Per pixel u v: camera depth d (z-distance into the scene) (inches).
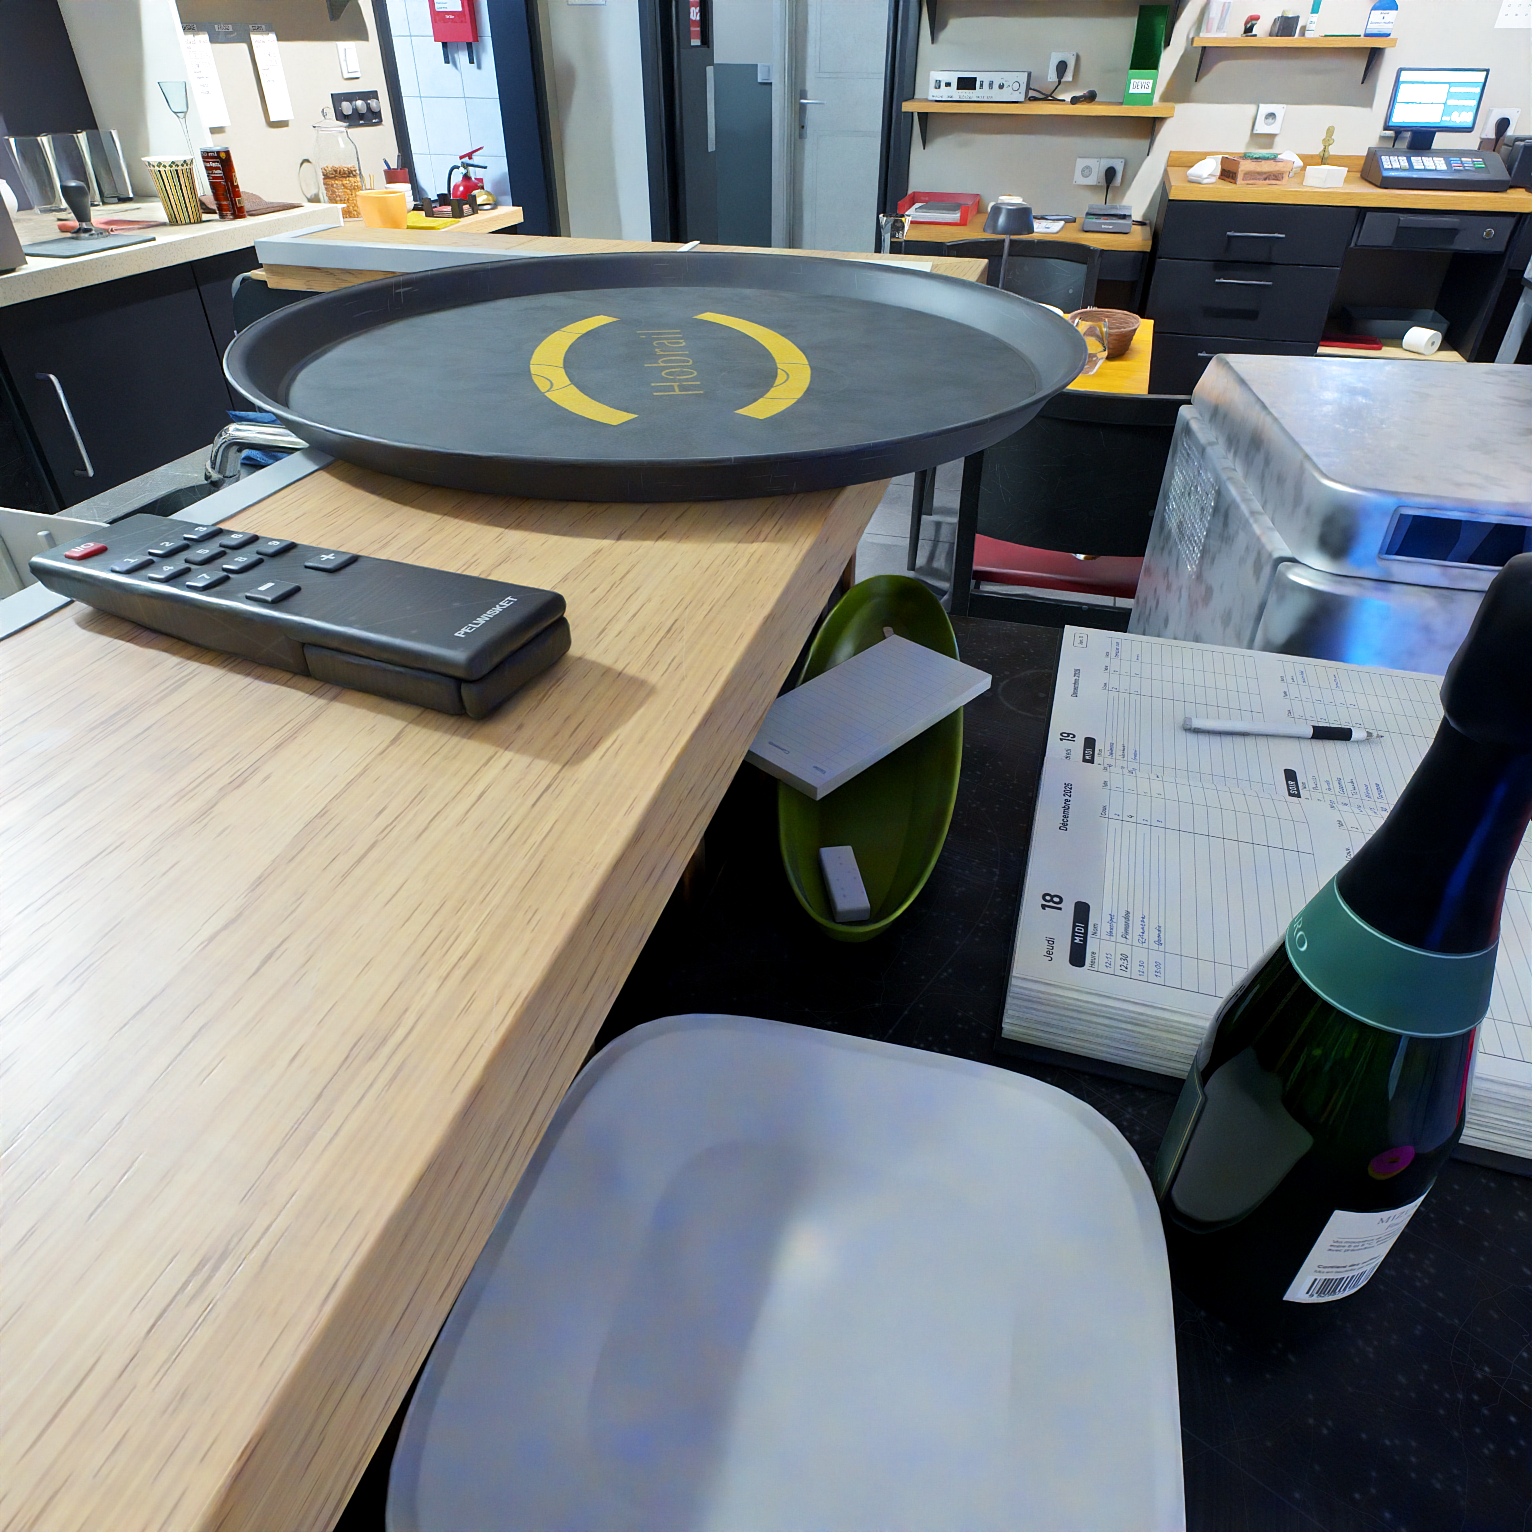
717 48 213.52
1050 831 24.07
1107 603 116.57
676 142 161.56
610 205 167.50
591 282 29.46
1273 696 31.77
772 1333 15.84
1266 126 137.08
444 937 8.66
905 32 143.21
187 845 9.63
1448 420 46.64
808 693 29.07
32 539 17.52
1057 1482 14.05
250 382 19.01
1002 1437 14.67
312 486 17.23
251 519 16.06
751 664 13.06
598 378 21.87
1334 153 138.16
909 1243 17.02
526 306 27.48
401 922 8.80
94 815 9.99
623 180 164.80
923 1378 15.31
